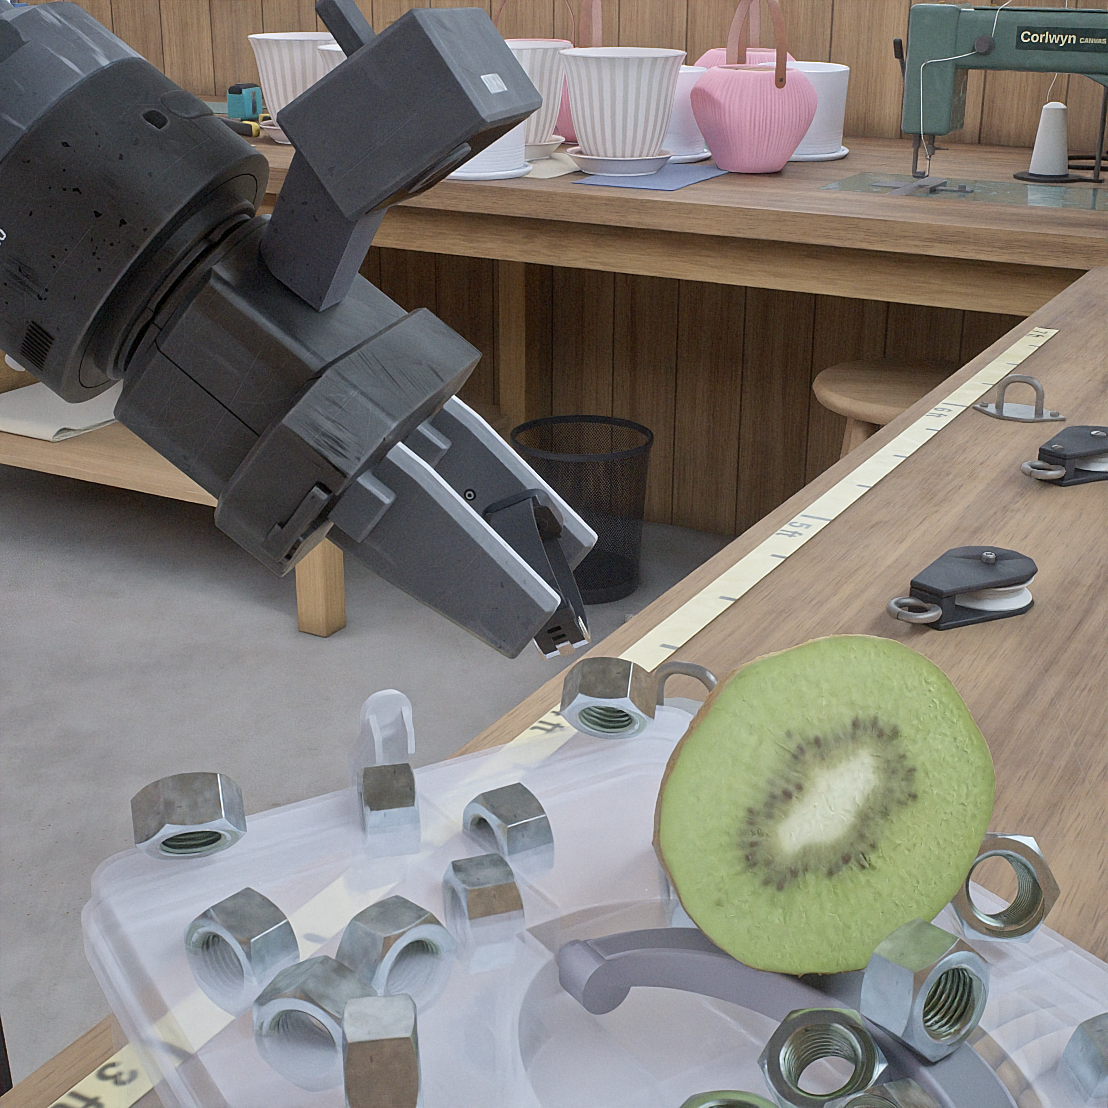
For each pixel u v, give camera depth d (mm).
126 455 3139
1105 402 1321
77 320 433
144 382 435
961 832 282
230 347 427
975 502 1090
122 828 2282
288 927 290
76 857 2210
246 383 429
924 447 1205
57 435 3232
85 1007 1904
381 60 406
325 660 2804
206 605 3029
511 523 459
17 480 3705
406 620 2967
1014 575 904
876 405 2371
